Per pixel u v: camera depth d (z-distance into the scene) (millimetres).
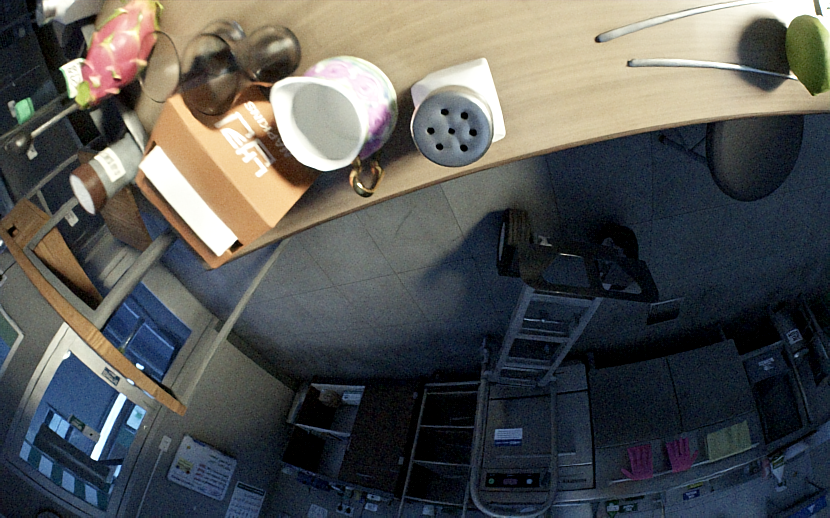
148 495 1237
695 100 147
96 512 753
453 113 124
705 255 1012
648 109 168
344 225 1319
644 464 960
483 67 136
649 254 1096
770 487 651
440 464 1561
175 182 182
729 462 724
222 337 866
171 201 185
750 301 1100
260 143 206
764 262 911
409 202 1174
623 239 900
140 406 1503
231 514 1819
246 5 156
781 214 719
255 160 199
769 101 112
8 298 624
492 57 174
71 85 140
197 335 2169
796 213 671
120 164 227
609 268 865
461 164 141
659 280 1178
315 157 190
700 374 1128
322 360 2429
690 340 1432
